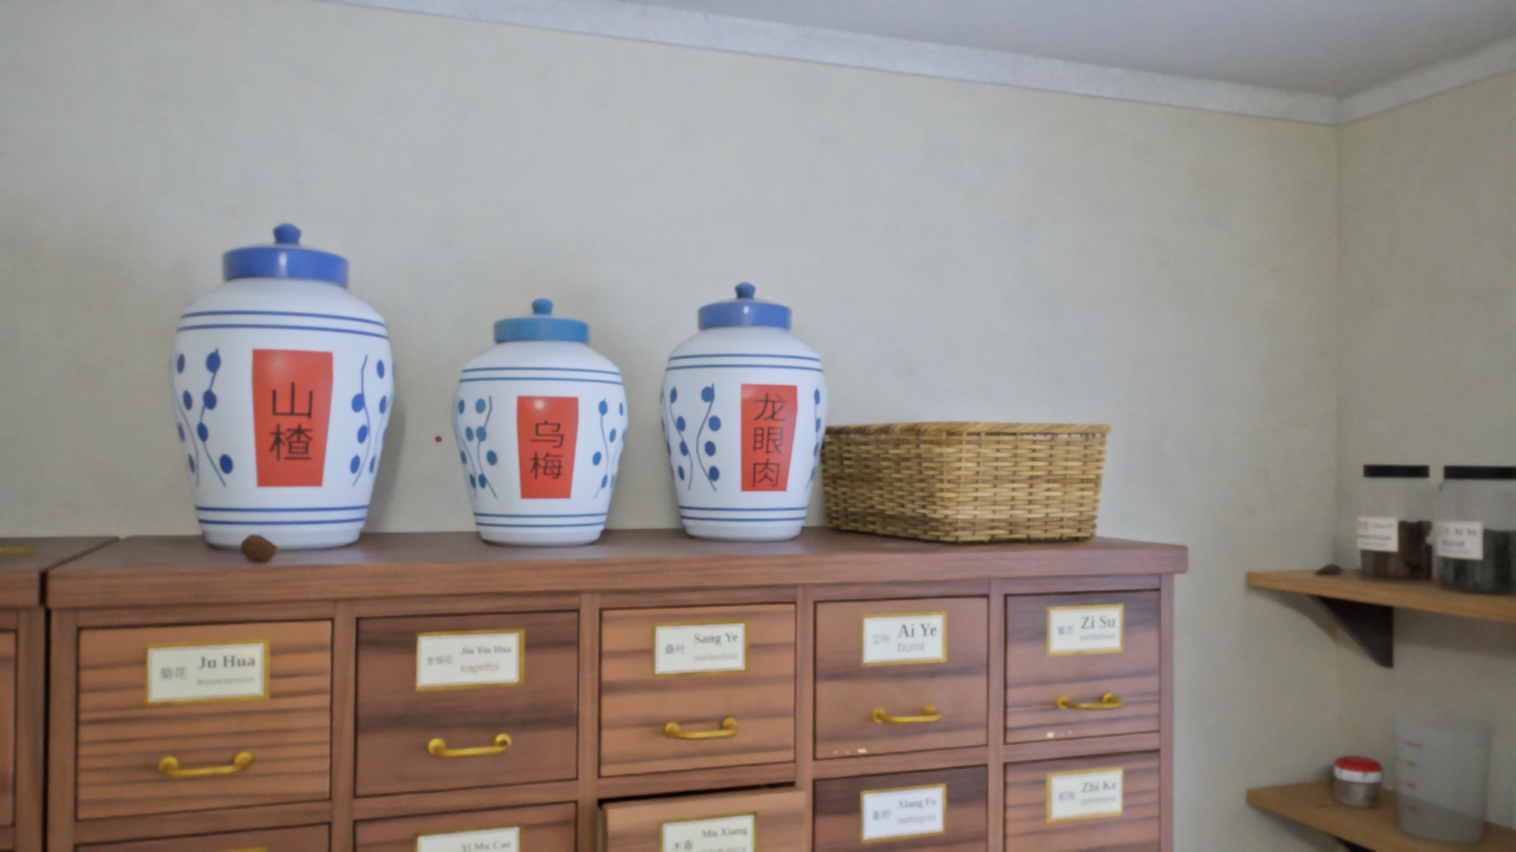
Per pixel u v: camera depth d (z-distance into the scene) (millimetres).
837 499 1504
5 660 961
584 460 1224
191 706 1005
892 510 1385
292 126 1412
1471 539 1529
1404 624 1798
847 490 1479
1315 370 1908
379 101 1444
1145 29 1593
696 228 1573
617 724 1124
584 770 1115
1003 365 1722
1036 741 1278
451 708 1074
